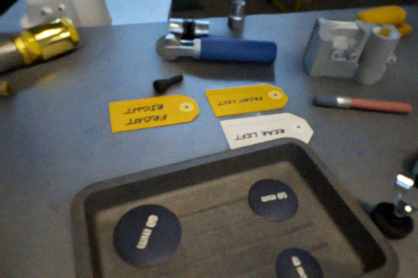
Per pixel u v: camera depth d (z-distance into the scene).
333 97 0.419
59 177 0.316
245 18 0.609
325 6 2.971
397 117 0.424
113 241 0.267
